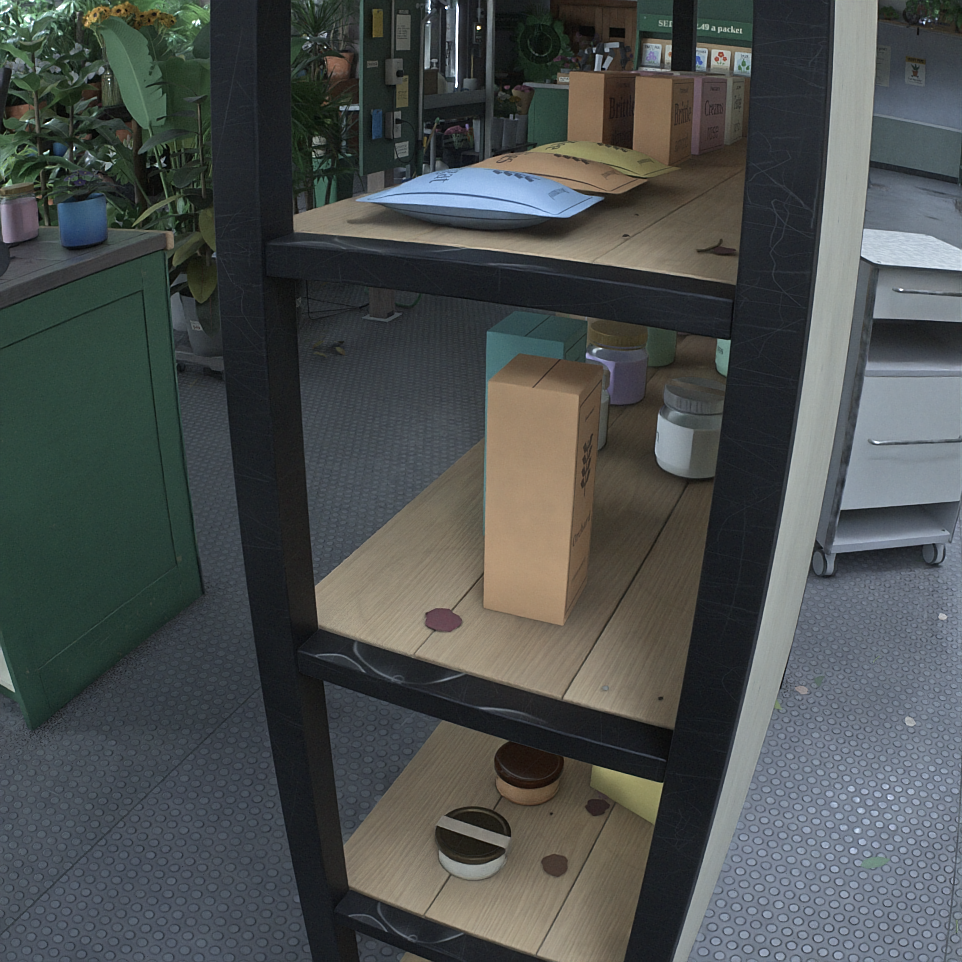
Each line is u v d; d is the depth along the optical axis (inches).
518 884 36.37
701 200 30.47
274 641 28.89
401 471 117.51
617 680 27.79
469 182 23.60
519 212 22.91
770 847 62.69
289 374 25.71
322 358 154.94
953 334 92.63
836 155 21.68
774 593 27.11
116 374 74.55
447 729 45.29
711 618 22.06
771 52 16.35
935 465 90.96
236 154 22.37
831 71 16.87
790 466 21.89
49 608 71.75
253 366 24.82
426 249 22.28
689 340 57.31
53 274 64.90
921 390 86.71
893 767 69.46
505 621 30.51
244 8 20.55
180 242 133.99
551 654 28.94
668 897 26.53
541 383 27.54
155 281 76.25
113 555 78.39
